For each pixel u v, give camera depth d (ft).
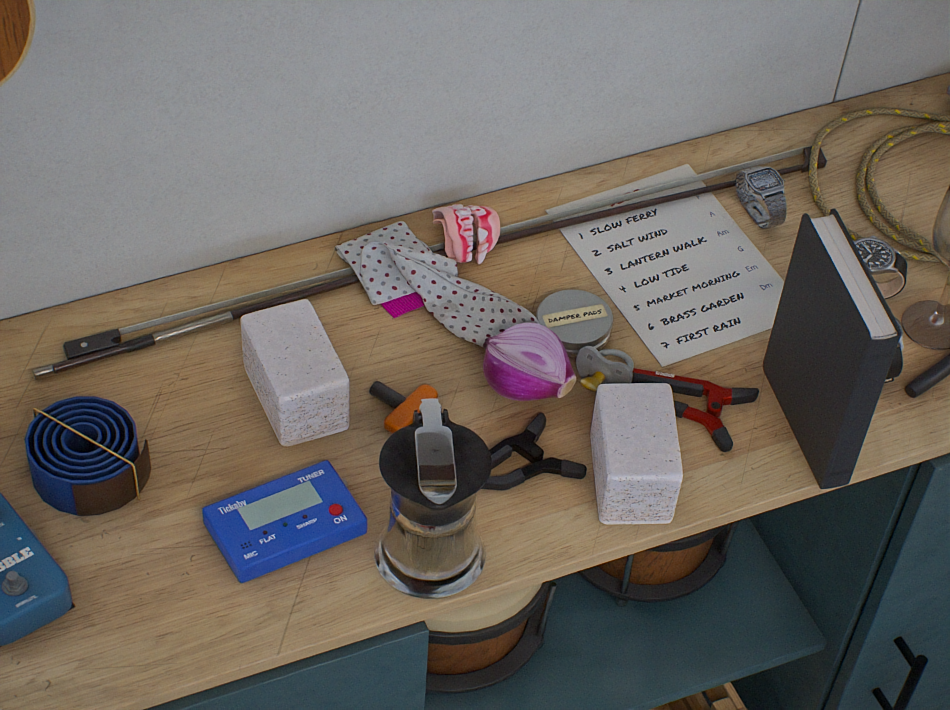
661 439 5.532
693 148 6.542
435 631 6.398
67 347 5.871
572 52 6.031
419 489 5.103
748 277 6.211
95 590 5.422
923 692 7.273
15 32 4.570
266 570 5.446
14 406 5.782
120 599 5.408
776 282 6.203
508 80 6.019
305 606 5.422
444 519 5.214
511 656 6.750
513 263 6.204
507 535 5.592
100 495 5.481
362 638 5.424
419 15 5.666
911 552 6.285
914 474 6.037
